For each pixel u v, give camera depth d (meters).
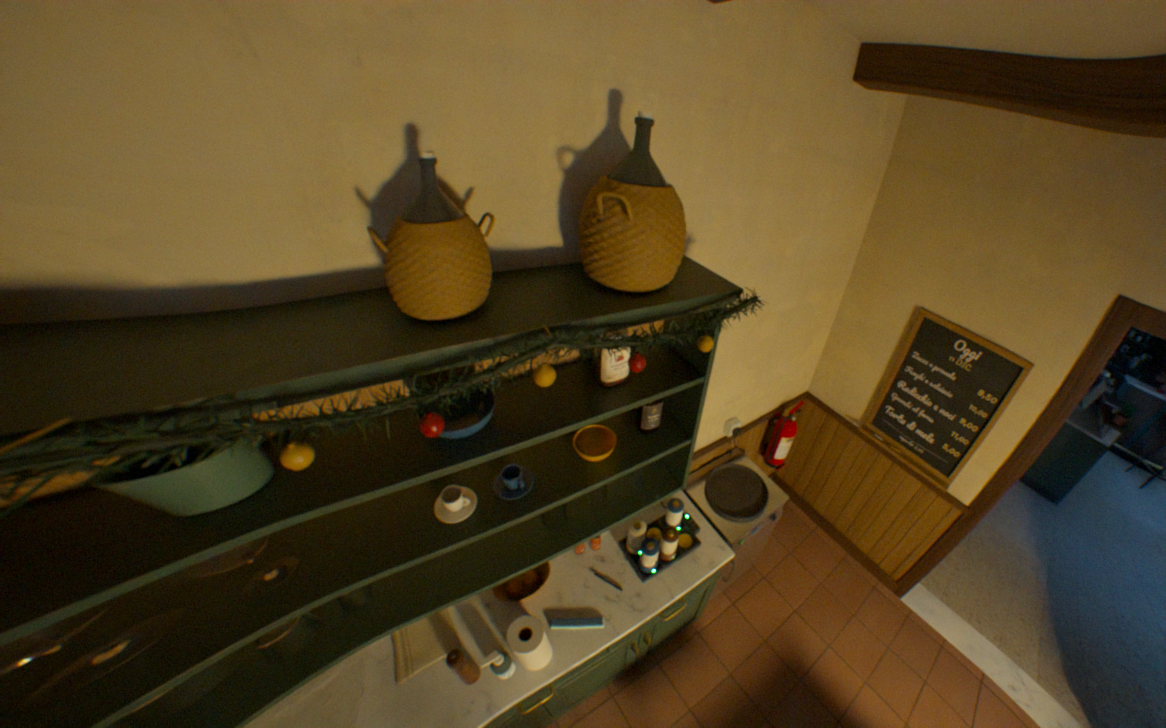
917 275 1.843
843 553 2.487
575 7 0.663
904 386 1.990
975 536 2.698
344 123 0.505
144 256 0.426
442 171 0.660
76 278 0.412
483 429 0.798
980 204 1.537
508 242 0.821
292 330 0.487
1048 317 1.392
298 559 0.633
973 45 0.962
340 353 0.473
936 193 1.684
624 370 1.031
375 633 0.731
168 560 0.427
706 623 1.940
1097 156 1.131
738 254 1.391
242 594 0.573
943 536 1.906
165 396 0.339
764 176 1.284
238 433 0.345
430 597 0.849
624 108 0.850
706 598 1.733
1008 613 2.078
